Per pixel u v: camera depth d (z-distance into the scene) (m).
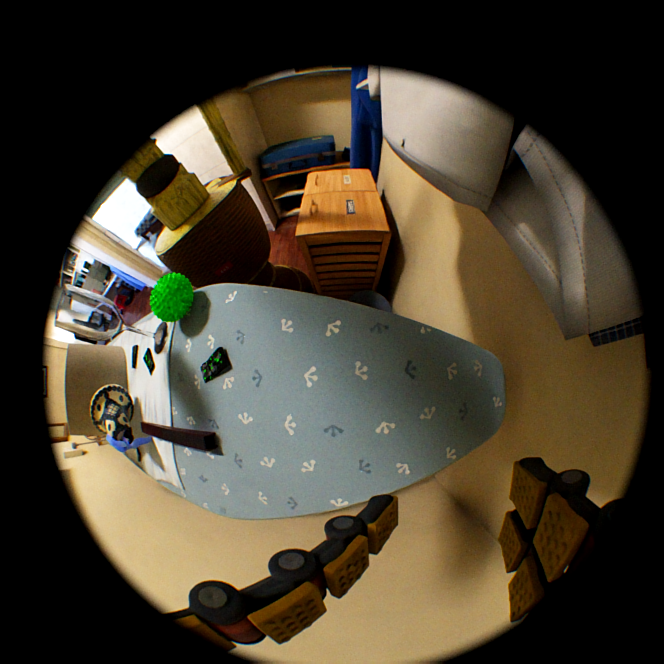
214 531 0.190
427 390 0.174
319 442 0.172
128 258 0.515
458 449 0.168
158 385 0.180
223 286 0.189
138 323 0.194
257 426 0.174
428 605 0.062
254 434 0.174
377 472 0.168
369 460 0.170
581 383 0.068
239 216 0.293
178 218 0.181
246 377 0.179
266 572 0.133
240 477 0.170
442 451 0.168
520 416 0.173
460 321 0.336
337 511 0.338
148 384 0.181
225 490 0.168
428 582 0.107
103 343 1.103
